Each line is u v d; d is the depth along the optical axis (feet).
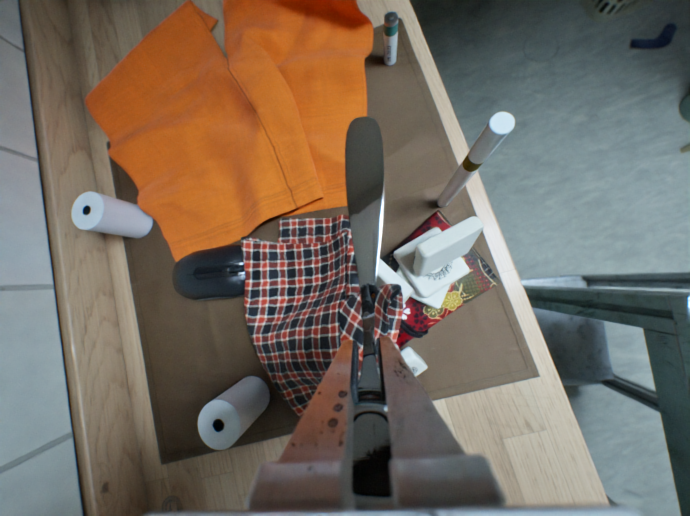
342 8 0.934
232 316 0.965
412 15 0.976
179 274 0.893
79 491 0.800
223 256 0.888
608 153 3.494
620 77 3.567
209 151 1.040
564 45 3.729
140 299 1.034
